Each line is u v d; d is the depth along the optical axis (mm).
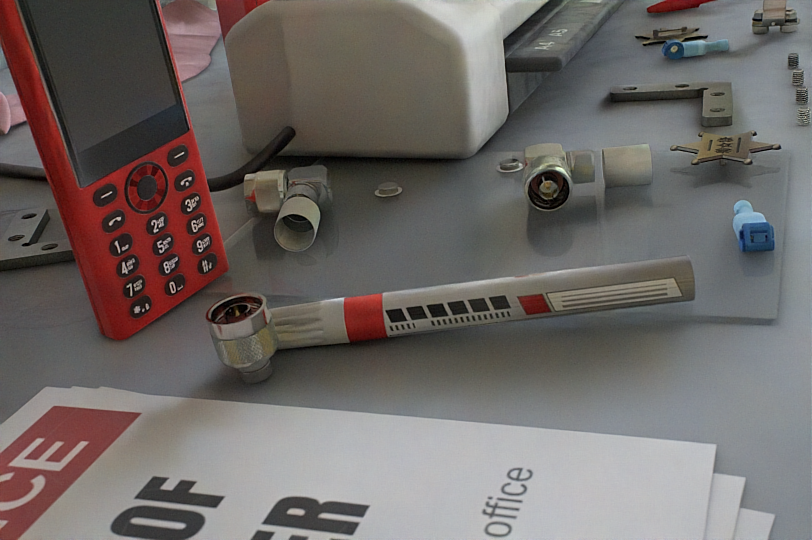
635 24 718
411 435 304
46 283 441
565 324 357
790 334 334
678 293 346
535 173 429
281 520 277
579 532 258
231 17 594
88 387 358
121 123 365
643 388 316
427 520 269
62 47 341
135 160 373
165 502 290
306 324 357
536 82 589
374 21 486
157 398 341
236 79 527
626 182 447
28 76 337
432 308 352
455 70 482
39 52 336
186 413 330
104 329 388
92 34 349
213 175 541
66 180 355
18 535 285
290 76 514
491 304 350
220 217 486
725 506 263
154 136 377
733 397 307
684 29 670
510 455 290
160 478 300
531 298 349
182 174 390
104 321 385
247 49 517
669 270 345
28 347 390
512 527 263
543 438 295
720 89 550
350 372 345
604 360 333
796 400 302
